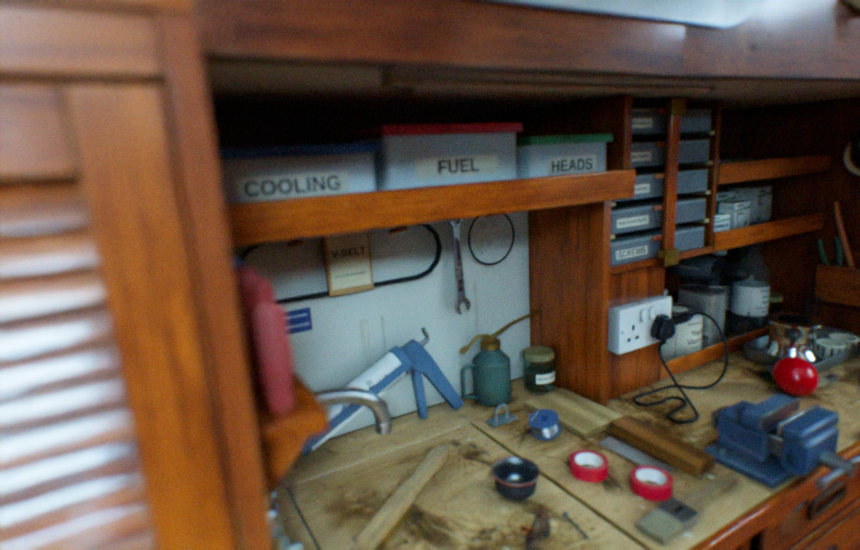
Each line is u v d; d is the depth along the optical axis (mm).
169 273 295
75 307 283
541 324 1107
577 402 999
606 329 967
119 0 258
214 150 292
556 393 1041
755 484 755
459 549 659
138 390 297
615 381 1024
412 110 922
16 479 281
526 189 751
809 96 1104
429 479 806
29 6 246
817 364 1069
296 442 401
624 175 847
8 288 266
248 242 570
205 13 324
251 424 328
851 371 1069
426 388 1030
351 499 768
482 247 1040
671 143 948
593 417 940
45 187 269
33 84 253
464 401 1055
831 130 1255
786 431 716
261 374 394
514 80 554
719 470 789
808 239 1336
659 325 998
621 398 1031
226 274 305
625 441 880
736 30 576
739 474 777
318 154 616
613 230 940
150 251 289
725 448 808
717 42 567
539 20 450
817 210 1308
